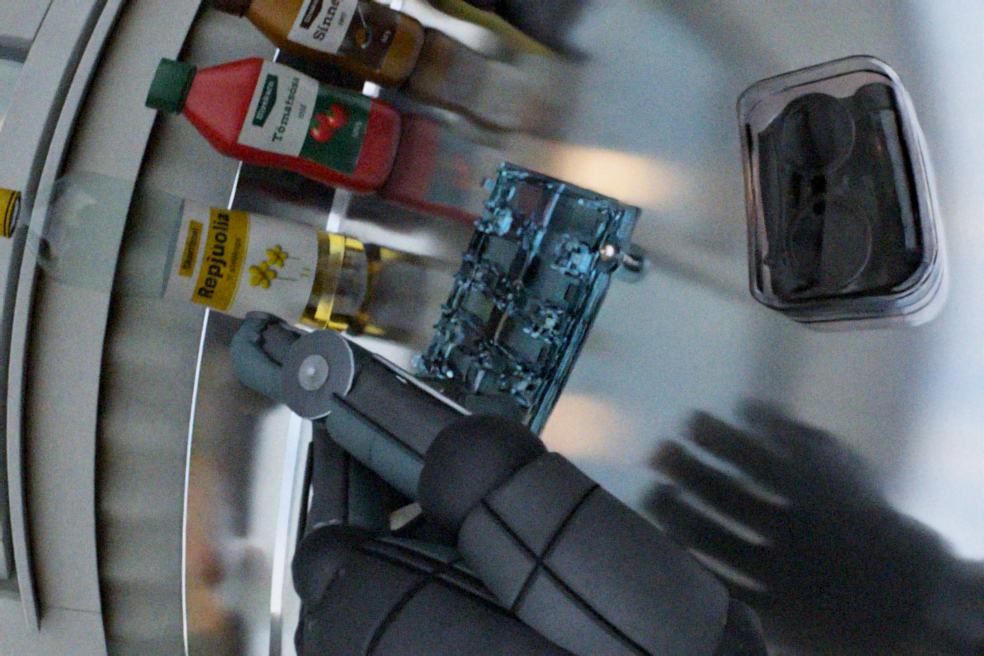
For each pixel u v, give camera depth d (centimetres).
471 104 33.9
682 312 20.0
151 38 37.4
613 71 24.6
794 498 15.1
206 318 41.8
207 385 42.3
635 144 22.9
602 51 25.3
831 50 15.7
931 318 12.4
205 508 42.6
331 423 11.1
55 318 35.8
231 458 44.0
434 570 8.5
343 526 10.0
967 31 11.0
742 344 17.8
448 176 34.4
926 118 12.7
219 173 46.5
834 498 14.0
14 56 33.7
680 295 20.1
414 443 10.3
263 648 46.3
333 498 11.0
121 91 36.7
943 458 11.4
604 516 8.6
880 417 13.4
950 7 11.4
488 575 8.3
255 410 45.1
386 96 45.0
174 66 30.1
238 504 44.6
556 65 28.0
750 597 15.4
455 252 32.3
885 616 11.5
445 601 8.0
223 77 32.2
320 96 36.6
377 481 12.0
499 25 33.2
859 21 14.6
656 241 21.4
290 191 45.0
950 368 11.7
